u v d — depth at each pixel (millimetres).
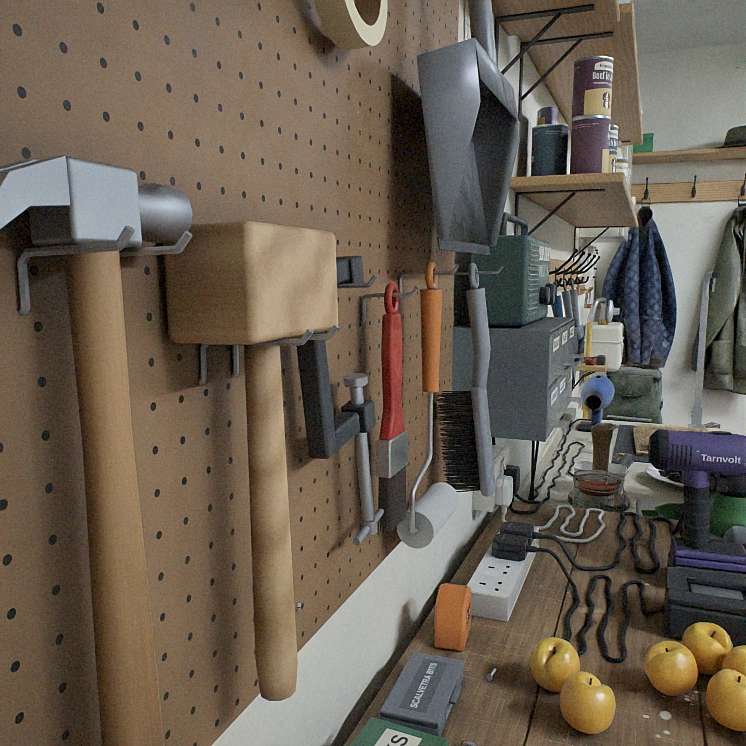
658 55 3490
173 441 408
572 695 697
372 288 686
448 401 884
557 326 1069
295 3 513
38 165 267
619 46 1465
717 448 982
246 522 489
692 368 3532
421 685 751
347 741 695
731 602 866
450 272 731
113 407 311
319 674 679
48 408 321
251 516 438
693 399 3647
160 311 391
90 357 305
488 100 859
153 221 333
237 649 488
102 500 313
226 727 480
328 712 705
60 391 327
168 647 415
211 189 429
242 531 485
